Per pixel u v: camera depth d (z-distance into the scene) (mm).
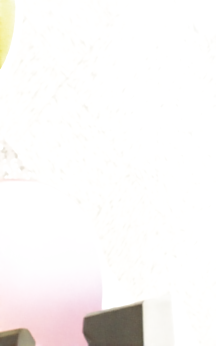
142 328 105
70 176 1711
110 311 110
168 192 1982
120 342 104
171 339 101
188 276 2070
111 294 479
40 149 1638
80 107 1721
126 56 1828
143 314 107
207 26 531
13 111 1575
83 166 1740
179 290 2043
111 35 1784
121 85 1820
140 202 1900
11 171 412
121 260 1859
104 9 1761
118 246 1847
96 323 109
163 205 1970
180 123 2003
